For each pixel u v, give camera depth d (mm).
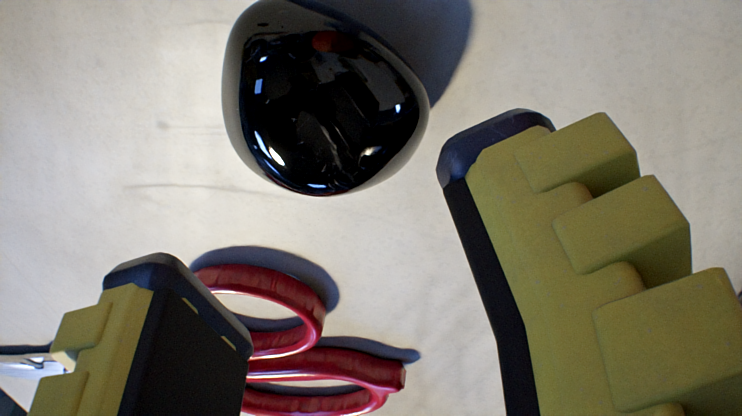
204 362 76
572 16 100
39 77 126
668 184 124
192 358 74
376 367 187
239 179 142
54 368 229
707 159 117
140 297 73
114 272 77
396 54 98
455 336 176
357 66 94
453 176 65
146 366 66
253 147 101
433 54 111
